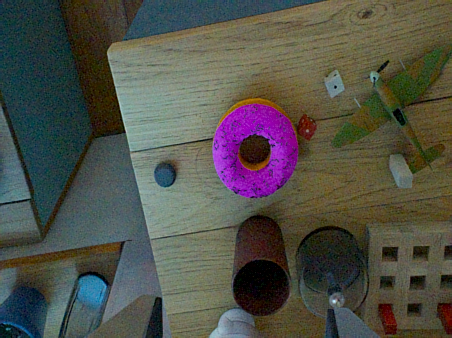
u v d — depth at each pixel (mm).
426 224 676
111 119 1563
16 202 1144
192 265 724
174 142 650
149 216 695
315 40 594
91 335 141
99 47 1477
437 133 634
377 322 723
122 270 1062
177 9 701
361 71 606
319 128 636
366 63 602
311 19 584
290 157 615
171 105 630
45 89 1283
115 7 1431
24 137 1151
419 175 657
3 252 1190
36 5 1292
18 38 1179
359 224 688
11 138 1083
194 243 709
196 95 624
